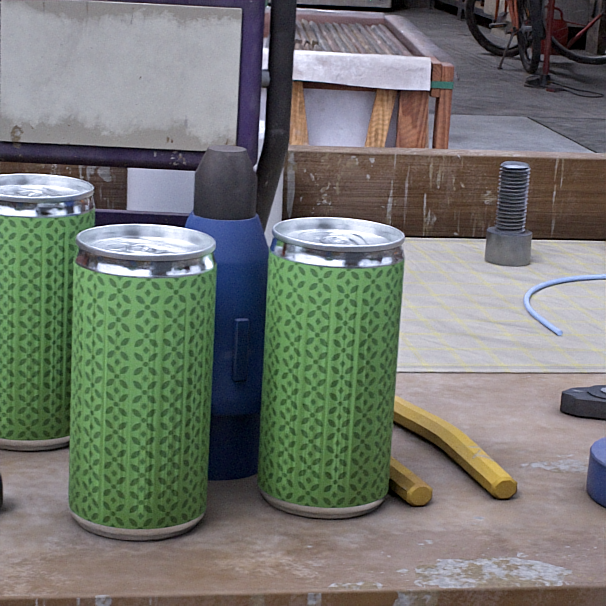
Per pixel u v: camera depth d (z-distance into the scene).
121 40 0.896
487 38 11.508
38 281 0.710
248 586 0.609
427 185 1.184
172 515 0.642
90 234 0.649
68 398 0.731
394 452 0.756
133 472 0.633
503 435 0.787
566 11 10.991
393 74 4.006
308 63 3.988
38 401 0.724
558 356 0.918
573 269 1.121
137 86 0.902
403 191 1.182
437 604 0.620
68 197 0.708
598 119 8.015
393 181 1.179
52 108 0.904
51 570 0.614
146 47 0.897
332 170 1.170
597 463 0.706
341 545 0.651
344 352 0.655
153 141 0.910
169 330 0.622
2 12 0.890
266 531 0.660
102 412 0.630
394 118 4.107
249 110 0.909
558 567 0.641
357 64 4.000
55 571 0.613
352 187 1.175
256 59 0.905
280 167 0.935
